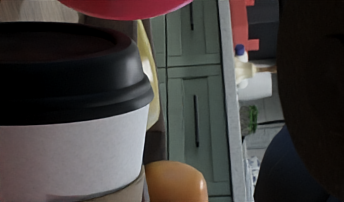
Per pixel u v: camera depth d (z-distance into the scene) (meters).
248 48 2.656
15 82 0.190
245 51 2.668
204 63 2.417
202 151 2.221
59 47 0.220
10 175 0.193
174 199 0.649
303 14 0.058
